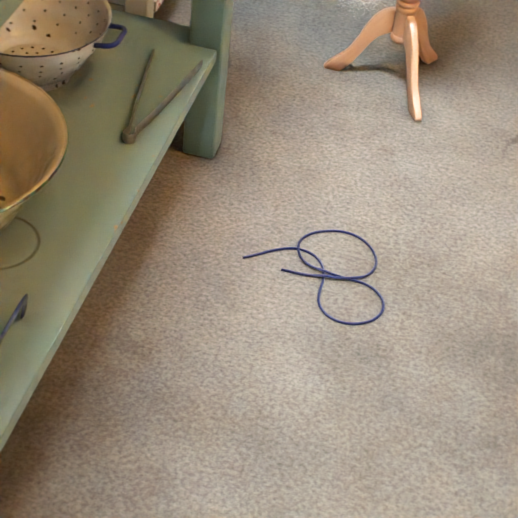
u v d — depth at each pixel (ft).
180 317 5.638
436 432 5.246
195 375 5.366
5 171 5.174
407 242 6.221
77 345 5.436
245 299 5.775
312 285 5.898
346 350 5.578
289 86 7.240
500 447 5.216
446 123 7.099
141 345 5.475
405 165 6.737
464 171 6.748
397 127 7.017
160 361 5.410
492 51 7.789
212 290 5.801
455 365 5.572
